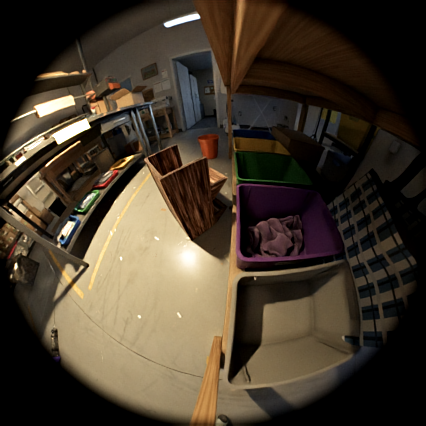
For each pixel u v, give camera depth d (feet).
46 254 1.792
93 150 7.940
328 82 0.496
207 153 4.339
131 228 2.653
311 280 1.113
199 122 11.773
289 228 1.636
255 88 2.202
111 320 1.134
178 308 1.497
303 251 1.452
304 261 1.020
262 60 0.583
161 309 1.465
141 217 2.875
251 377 0.270
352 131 1.259
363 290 0.359
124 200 3.449
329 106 1.285
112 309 1.300
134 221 2.801
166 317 1.372
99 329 0.912
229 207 2.778
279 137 2.683
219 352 0.697
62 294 1.097
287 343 0.625
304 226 1.588
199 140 3.946
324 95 0.651
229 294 1.247
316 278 1.029
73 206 2.303
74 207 2.251
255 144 2.855
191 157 4.879
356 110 0.545
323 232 1.120
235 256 1.585
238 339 0.826
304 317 0.833
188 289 1.729
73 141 2.129
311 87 0.650
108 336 0.877
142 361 0.710
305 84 0.653
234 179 2.718
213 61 4.143
